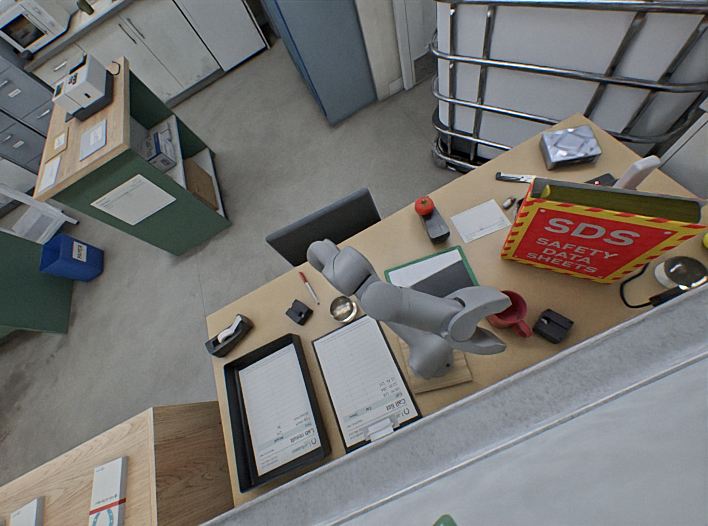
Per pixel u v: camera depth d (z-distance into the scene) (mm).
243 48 3047
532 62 1055
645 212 486
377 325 847
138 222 1888
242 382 902
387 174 1985
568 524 128
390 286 460
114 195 1671
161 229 2009
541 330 686
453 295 532
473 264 837
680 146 776
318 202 2072
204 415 1014
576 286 736
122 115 1560
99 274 2483
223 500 919
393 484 291
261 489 770
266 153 2464
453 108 1445
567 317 716
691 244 698
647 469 139
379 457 304
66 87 1564
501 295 482
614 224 520
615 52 892
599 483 146
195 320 1986
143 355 2002
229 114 2877
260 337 952
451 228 901
